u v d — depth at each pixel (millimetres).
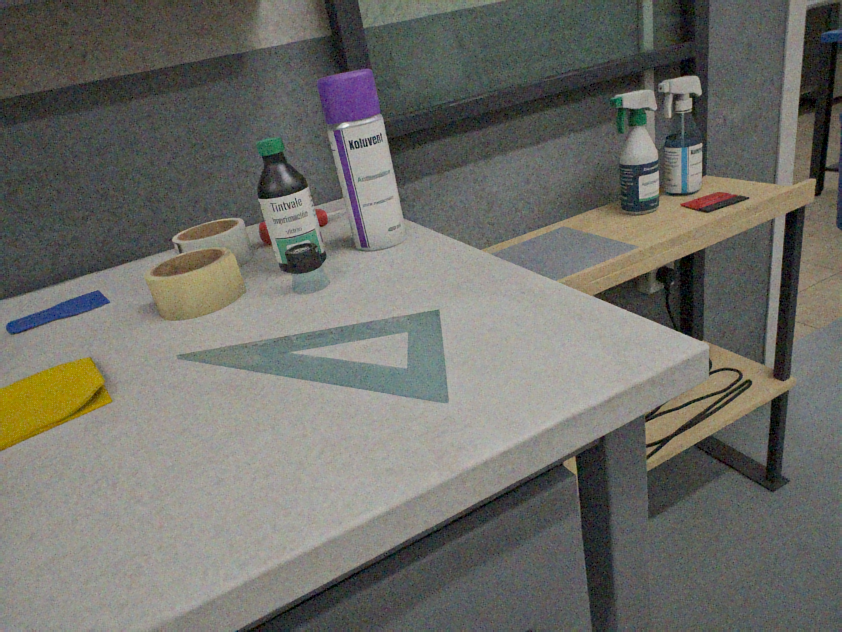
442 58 1025
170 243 920
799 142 3978
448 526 395
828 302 2105
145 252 908
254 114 918
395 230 712
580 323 460
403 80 1007
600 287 943
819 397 1665
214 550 313
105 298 735
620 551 481
